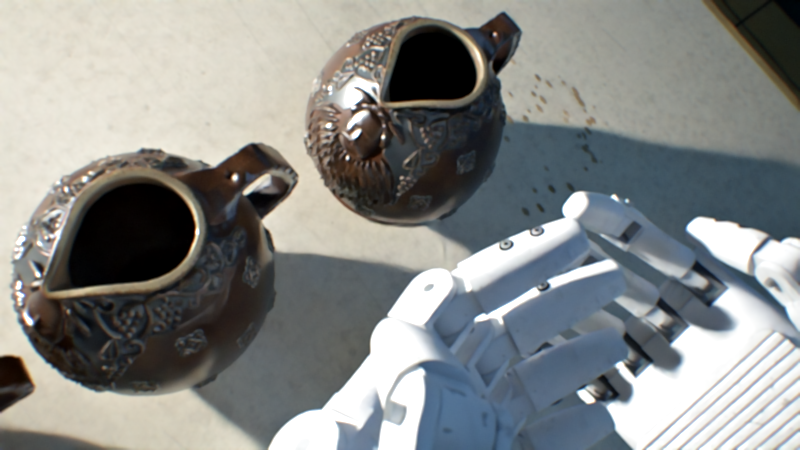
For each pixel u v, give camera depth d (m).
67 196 0.229
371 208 0.322
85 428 0.292
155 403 0.304
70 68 0.347
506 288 0.139
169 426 0.303
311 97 0.323
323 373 0.333
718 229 0.209
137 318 0.223
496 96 0.303
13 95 0.333
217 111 0.364
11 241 0.309
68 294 0.211
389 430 0.083
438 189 0.307
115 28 0.363
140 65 0.360
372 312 0.351
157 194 0.311
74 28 0.356
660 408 0.236
